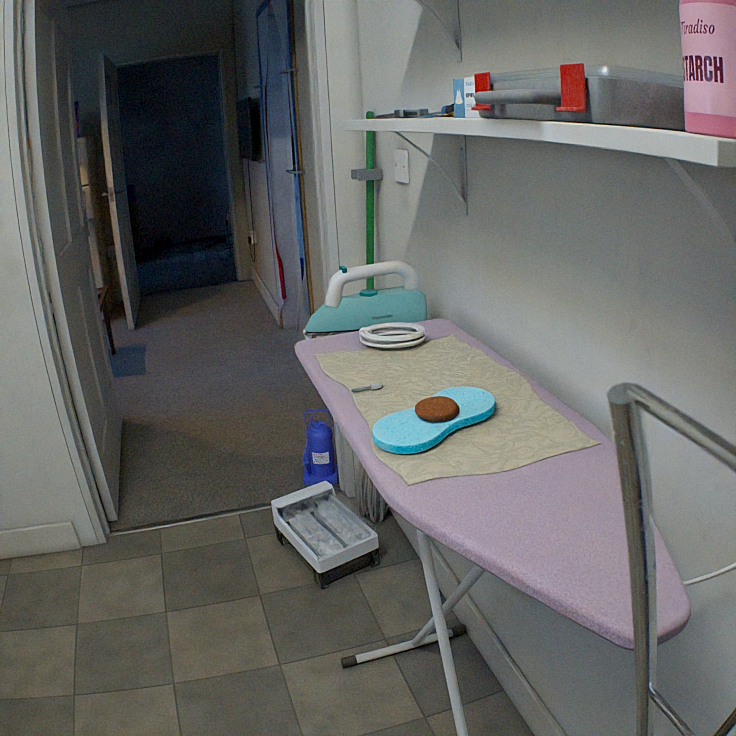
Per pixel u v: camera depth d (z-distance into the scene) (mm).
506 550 672
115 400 2831
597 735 1023
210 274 5669
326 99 1768
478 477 814
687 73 450
